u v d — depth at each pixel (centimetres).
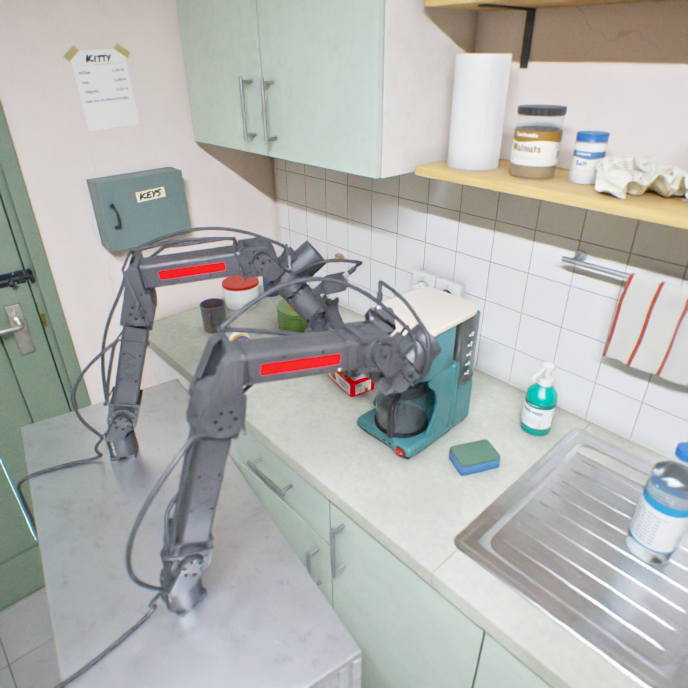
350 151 113.2
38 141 136.9
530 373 135.2
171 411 128.4
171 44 150.7
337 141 115.1
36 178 139.7
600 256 111.3
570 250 115.9
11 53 126.3
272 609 82.4
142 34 144.6
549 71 107.0
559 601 85.1
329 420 128.3
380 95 103.3
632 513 101.9
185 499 73.6
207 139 156.2
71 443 118.1
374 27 97.4
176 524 71.8
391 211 152.4
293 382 143.2
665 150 96.3
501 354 140.1
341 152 115.4
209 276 98.8
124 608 82.6
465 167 110.2
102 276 161.4
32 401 160.7
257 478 139.4
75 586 86.1
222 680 72.9
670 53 90.6
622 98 98.7
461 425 126.1
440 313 109.4
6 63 126.3
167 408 129.5
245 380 68.8
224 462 73.1
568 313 121.4
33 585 183.8
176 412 128.0
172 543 73.2
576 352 123.3
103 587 85.9
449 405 117.6
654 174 90.7
